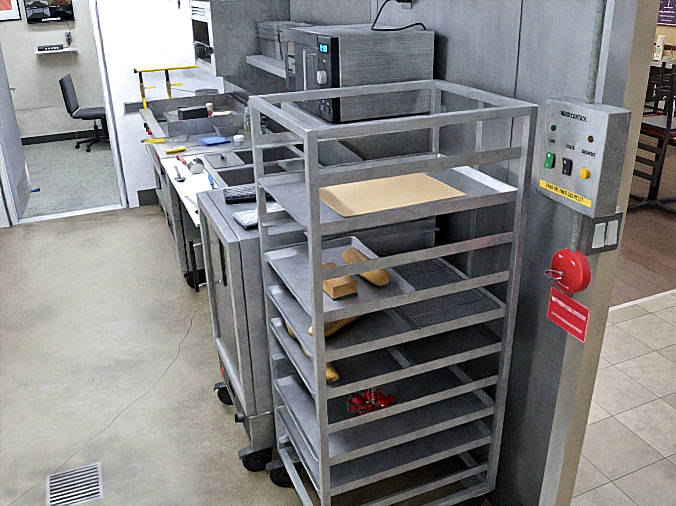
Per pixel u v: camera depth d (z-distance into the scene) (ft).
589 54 4.865
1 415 9.344
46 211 17.948
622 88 4.874
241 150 12.001
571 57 5.055
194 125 13.355
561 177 5.088
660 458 8.173
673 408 9.121
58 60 25.037
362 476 6.468
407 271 7.200
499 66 5.964
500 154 5.446
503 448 7.124
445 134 7.113
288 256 6.662
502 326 6.720
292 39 7.441
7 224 16.863
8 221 16.907
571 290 5.422
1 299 12.895
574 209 5.012
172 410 9.421
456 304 6.451
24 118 25.348
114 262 14.508
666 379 9.790
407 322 5.990
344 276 5.847
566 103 4.878
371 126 4.759
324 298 5.774
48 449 8.637
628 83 4.879
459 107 6.743
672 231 15.441
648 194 16.984
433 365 6.098
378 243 7.359
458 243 5.638
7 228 16.754
